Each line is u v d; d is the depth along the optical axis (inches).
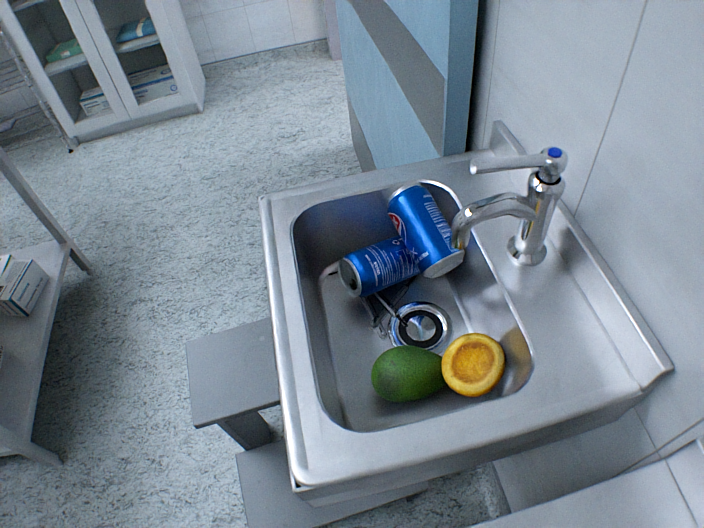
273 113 91.02
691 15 10.34
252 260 66.09
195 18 92.17
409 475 16.36
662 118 12.63
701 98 10.91
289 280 20.58
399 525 42.44
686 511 13.29
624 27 13.07
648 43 12.27
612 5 13.27
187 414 51.65
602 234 17.42
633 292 16.15
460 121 27.21
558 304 18.53
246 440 37.89
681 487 13.65
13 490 46.13
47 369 56.82
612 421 18.64
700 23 10.14
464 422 15.82
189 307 61.64
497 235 21.21
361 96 57.60
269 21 96.84
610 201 16.39
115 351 57.96
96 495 45.81
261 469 37.75
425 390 20.00
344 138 83.11
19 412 44.46
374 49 42.33
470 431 15.56
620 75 13.98
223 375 33.02
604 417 17.45
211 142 86.60
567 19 15.92
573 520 13.72
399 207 22.74
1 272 55.39
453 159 24.92
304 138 84.27
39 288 55.14
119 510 44.72
